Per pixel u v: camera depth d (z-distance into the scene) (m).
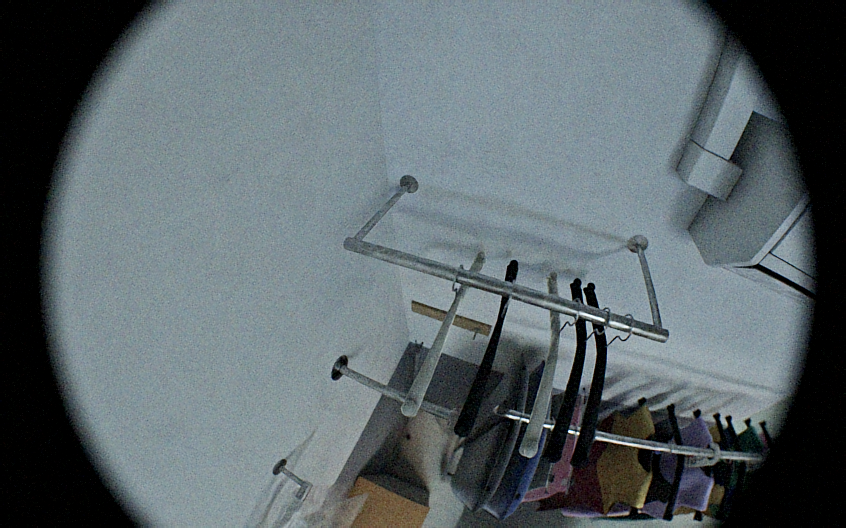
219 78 0.193
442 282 0.859
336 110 0.394
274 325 0.409
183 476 0.229
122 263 0.157
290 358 0.468
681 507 0.484
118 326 0.158
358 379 0.641
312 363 0.546
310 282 0.480
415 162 0.583
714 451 0.392
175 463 0.219
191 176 0.211
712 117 0.221
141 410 0.180
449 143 0.517
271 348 0.411
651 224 0.434
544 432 0.608
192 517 0.228
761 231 0.193
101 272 0.136
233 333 0.324
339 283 0.580
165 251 0.204
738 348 0.482
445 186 0.600
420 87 0.447
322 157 0.409
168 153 0.176
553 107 0.381
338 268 0.560
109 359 0.147
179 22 0.120
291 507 0.399
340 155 0.451
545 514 1.405
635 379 0.811
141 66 0.111
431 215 0.680
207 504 0.265
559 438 0.339
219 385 0.305
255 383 0.382
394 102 0.489
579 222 0.517
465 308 0.911
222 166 0.245
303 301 0.473
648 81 0.270
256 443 0.394
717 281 0.417
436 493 1.605
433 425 2.011
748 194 0.220
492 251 0.683
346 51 0.350
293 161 0.352
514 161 0.489
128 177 0.144
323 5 0.260
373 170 0.574
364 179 0.552
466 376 1.358
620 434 0.692
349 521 0.886
